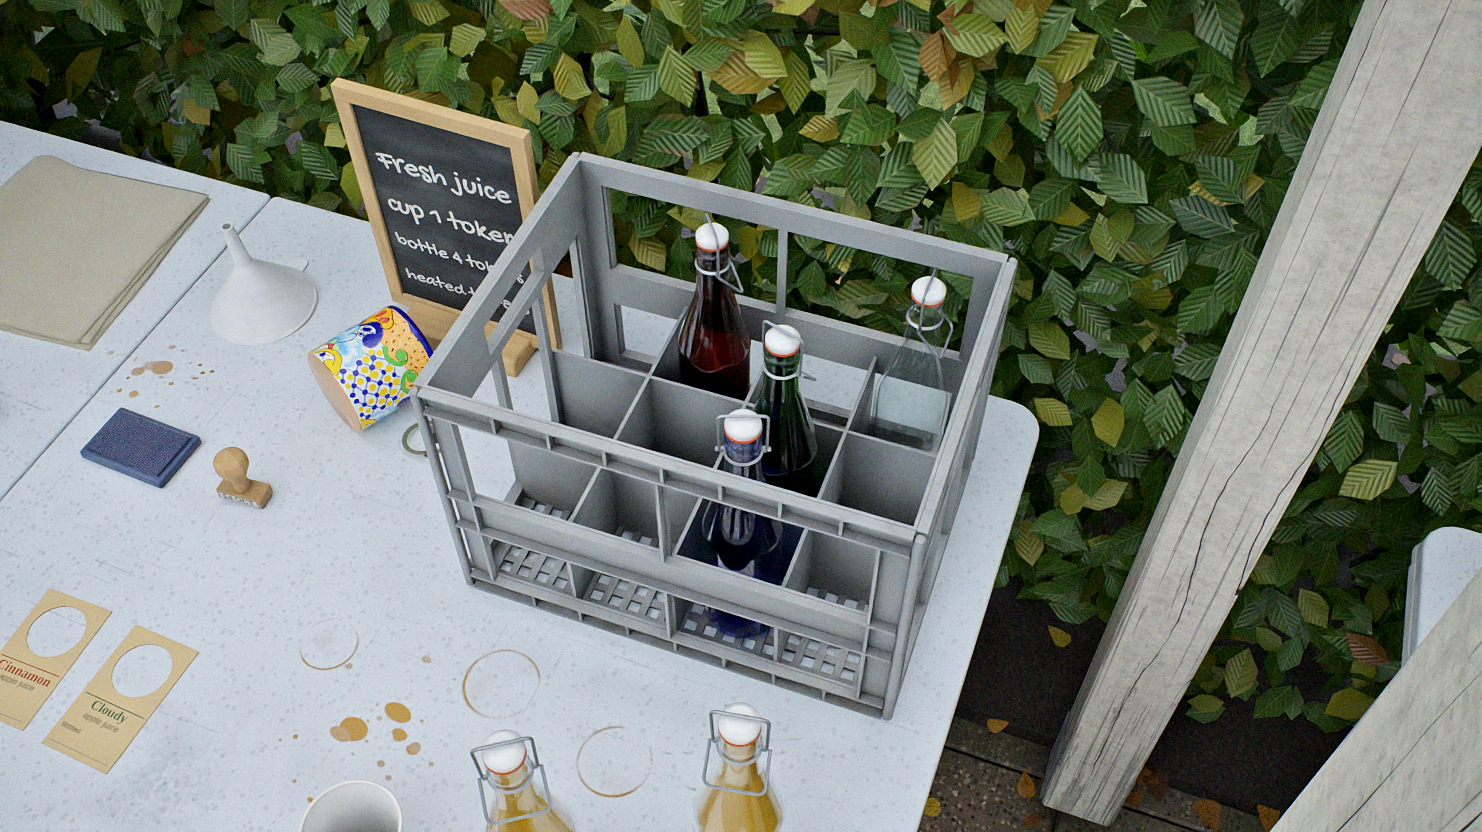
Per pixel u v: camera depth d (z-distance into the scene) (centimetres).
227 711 111.1
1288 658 166.0
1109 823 175.6
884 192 130.8
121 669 113.6
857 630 103.0
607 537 105.5
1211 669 179.2
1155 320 136.6
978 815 182.4
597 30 132.0
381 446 129.3
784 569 118.1
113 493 125.5
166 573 119.8
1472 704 33.7
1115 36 117.2
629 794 106.7
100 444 127.6
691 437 123.8
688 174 137.1
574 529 105.9
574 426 129.2
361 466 127.7
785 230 113.0
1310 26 111.1
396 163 123.6
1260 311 103.6
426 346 127.6
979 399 117.2
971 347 115.8
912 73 122.0
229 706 111.4
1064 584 164.6
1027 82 119.0
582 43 130.7
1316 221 95.7
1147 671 145.9
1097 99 145.5
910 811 105.8
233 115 197.1
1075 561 164.8
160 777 107.3
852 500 122.4
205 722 110.5
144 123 202.3
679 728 110.4
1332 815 43.1
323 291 142.8
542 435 97.9
